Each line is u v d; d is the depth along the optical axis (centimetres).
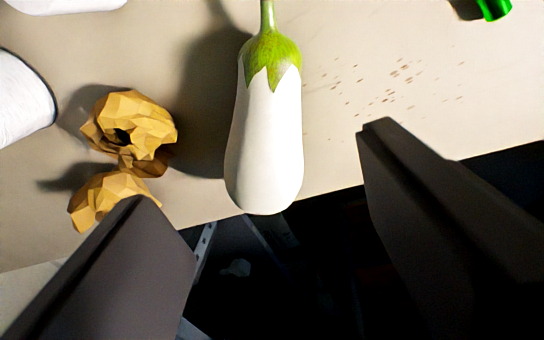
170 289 6.2
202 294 120.2
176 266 6.7
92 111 24.2
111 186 27.6
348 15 18.2
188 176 30.6
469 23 17.4
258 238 91.4
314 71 20.9
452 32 17.9
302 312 120.6
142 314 5.2
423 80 20.1
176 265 6.7
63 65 24.2
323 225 162.4
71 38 22.4
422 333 220.5
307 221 162.4
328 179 27.6
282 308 103.1
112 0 18.1
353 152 25.0
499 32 17.5
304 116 23.5
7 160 34.0
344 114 22.8
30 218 42.2
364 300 208.4
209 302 122.9
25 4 14.1
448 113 21.3
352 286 105.0
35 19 21.9
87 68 24.0
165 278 6.1
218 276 112.0
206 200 32.7
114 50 22.5
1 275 61.1
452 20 17.5
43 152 31.9
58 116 28.0
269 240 142.8
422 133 22.8
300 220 146.5
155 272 5.9
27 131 25.6
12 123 23.3
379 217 5.4
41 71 24.9
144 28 21.0
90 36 22.1
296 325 130.5
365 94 21.4
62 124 28.6
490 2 15.6
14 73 23.3
